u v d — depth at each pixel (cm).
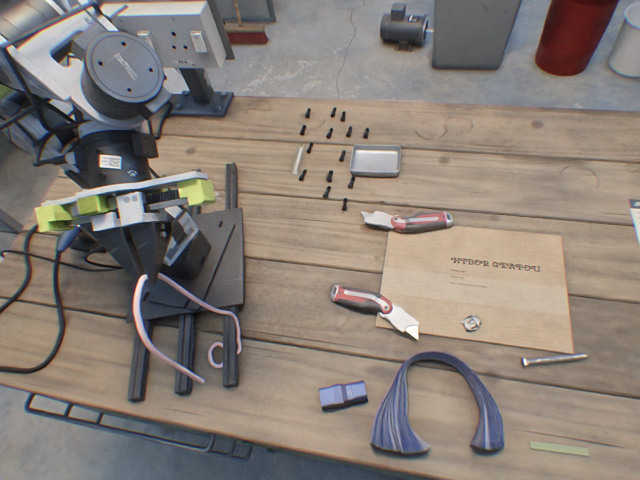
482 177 79.9
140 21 78.4
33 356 70.9
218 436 83.8
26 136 48.6
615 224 71.7
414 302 67.6
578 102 204.6
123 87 31.0
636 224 70.8
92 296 75.9
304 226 78.7
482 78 221.8
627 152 79.1
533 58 225.8
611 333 61.8
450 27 206.4
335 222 78.3
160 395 64.8
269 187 84.8
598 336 61.8
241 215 78.5
